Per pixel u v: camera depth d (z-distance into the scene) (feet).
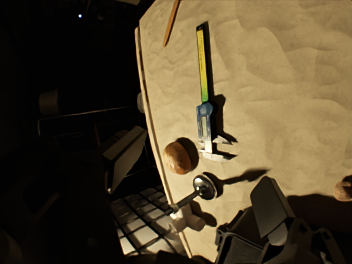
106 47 9.448
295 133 0.503
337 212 0.347
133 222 3.230
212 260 0.972
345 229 0.296
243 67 0.629
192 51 0.829
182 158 0.904
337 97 0.372
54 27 6.512
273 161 0.577
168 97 1.042
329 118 0.401
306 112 0.465
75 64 23.468
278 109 0.545
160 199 4.543
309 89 0.447
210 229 0.924
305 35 0.418
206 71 0.750
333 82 0.377
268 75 0.556
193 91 0.864
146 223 3.062
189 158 0.929
